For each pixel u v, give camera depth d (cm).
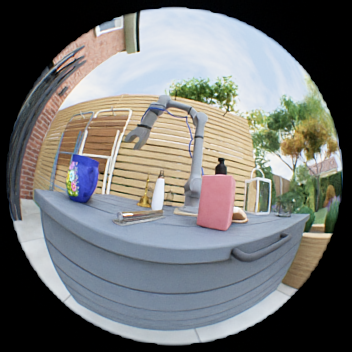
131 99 87.1
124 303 9.0
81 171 19.3
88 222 11.6
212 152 85.4
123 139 78.9
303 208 33.8
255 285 12.4
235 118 97.4
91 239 10.3
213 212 22.1
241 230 19.2
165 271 12.5
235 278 13.0
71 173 17.7
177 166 80.1
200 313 9.7
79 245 11.1
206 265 13.3
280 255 14.7
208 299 11.4
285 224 17.0
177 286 12.0
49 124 68.0
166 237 14.5
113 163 68.5
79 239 11.4
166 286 11.8
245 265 13.7
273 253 14.7
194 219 30.8
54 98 50.9
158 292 11.3
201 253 11.8
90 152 68.4
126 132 80.3
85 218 12.5
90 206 20.9
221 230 20.0
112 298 8.9
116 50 107.9
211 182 24.1
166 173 78.3
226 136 90.5
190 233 17.6
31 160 43.8
